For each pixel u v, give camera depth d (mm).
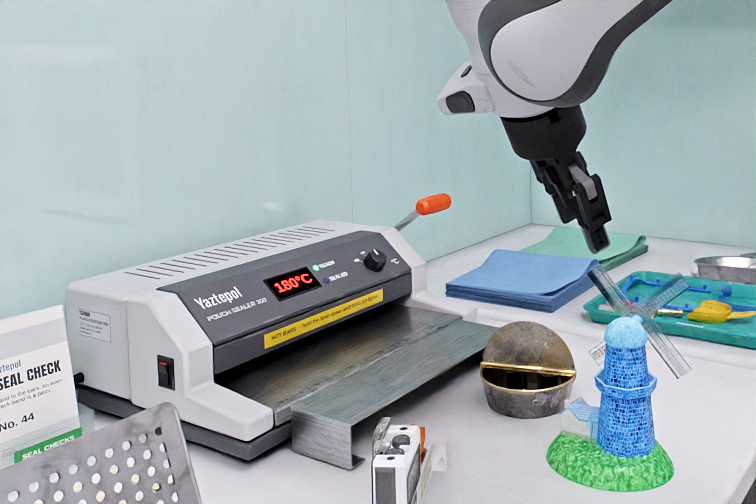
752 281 1352
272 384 866
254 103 1179
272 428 803
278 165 1223
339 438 776
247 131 1170
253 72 1176
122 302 861
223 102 1133
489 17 557
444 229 1600
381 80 1418
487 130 1722
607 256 1490
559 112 711
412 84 1494
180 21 1070
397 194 1469
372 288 1049
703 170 1664
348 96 1349
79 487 753
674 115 1686
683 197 1693
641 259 1550
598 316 1181
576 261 1384
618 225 1779
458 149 1631
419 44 1508
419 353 945
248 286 925
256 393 844
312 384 863
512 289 1280
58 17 936
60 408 813
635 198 1751
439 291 1358
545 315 1222
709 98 1643
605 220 745
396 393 834
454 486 743
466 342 978
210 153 1118
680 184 1694
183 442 550
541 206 1880
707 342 1099
